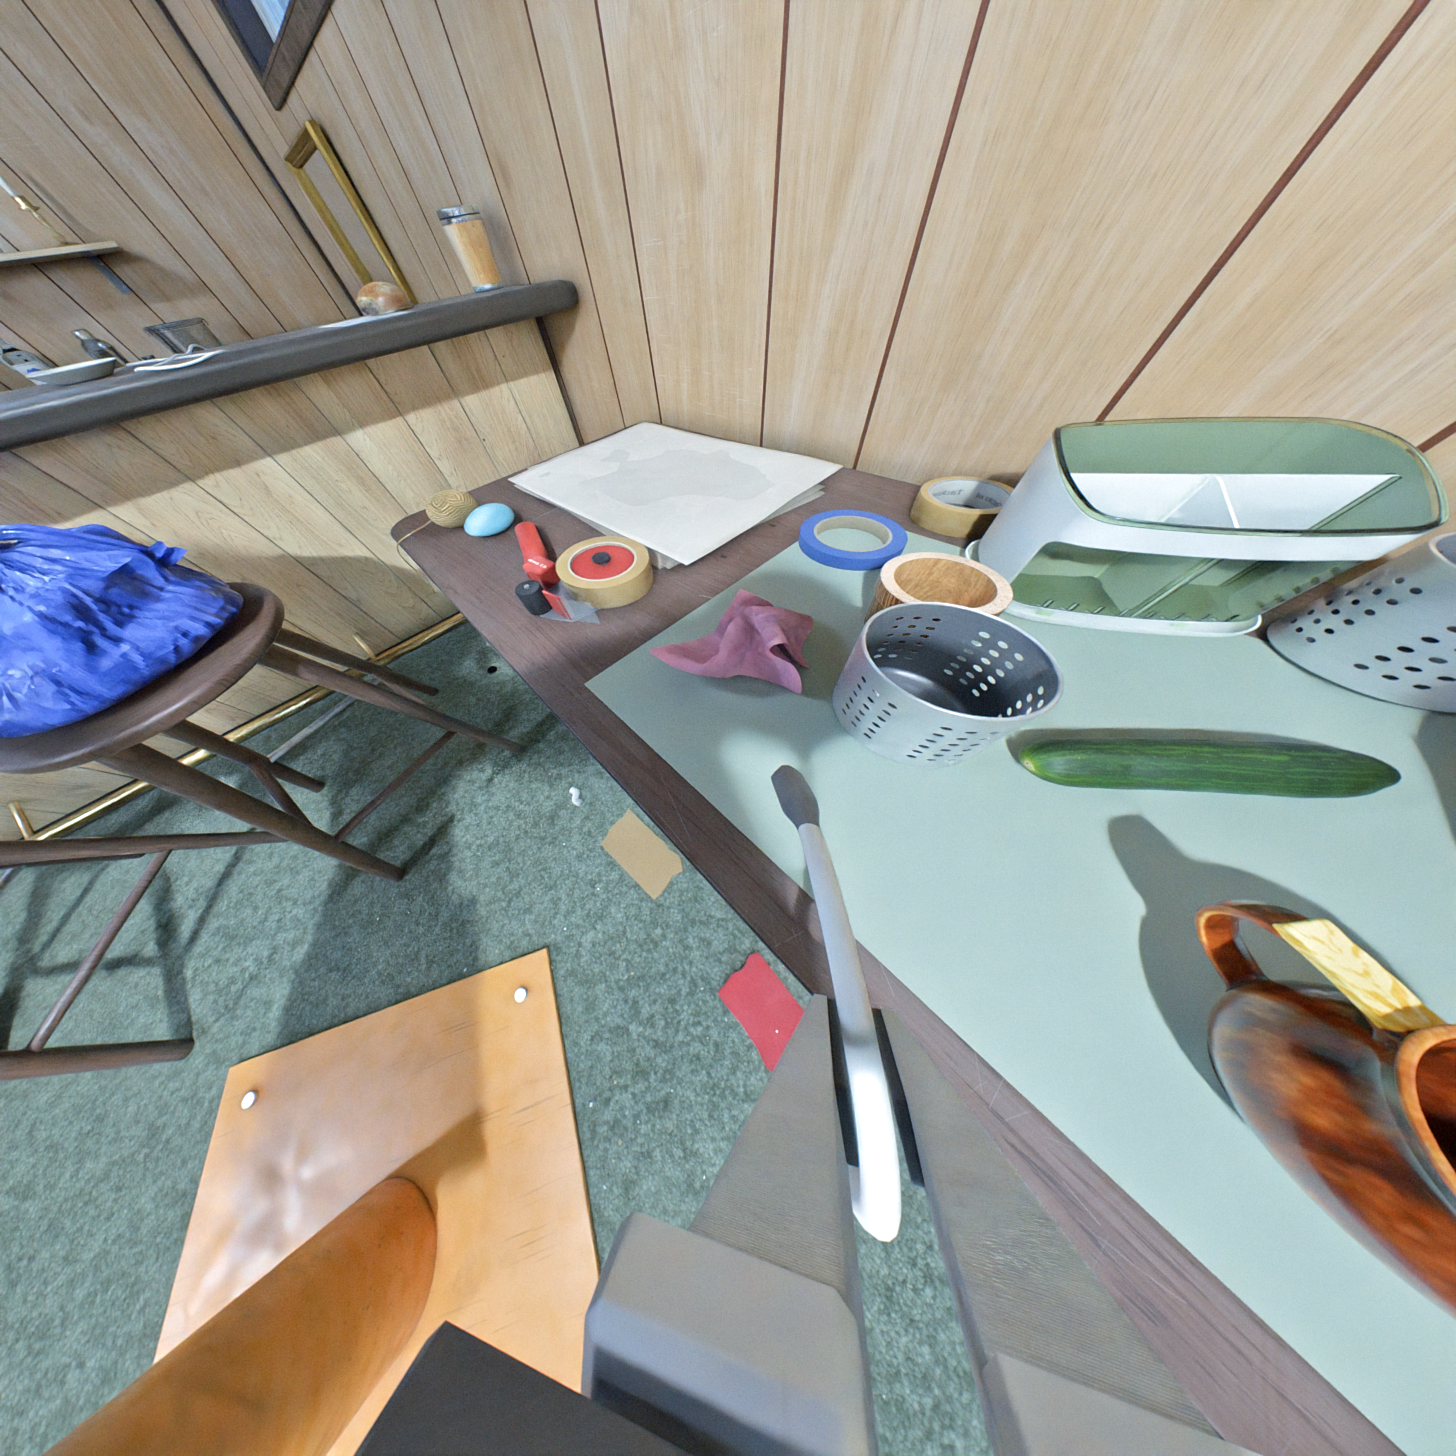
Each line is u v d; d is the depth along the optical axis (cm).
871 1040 9.1
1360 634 29.9
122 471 74.4
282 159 150.9
